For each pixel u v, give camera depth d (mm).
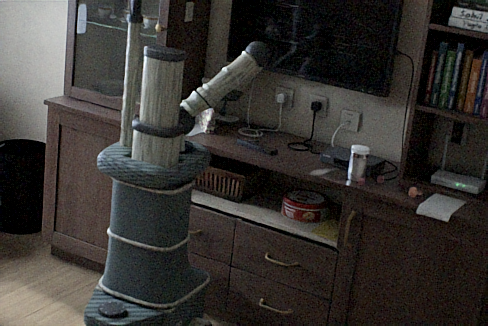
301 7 3729
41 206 4542
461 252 3270
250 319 3839
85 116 3998
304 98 3920
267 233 3652
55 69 4581
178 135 3310
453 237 3265
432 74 3398
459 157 3632
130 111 3418
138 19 3311
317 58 3740
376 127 3782
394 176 3577
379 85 3630
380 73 3617
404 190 3430
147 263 3376
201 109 3457
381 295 3464
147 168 3271
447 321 3351
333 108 3862
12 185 4441
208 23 4077
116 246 3423
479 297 3262
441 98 3387
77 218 4154
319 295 3591
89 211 4109
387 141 3771
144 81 3286
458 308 3311
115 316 3308
